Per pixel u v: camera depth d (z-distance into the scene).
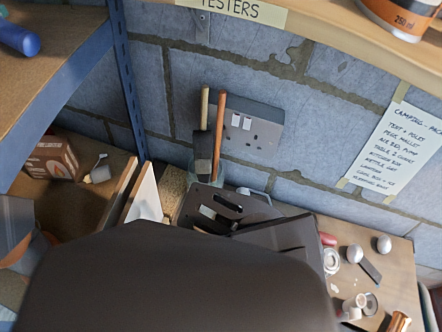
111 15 0.332
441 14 0.230
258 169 0.558
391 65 0.158
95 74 0.489
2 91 0.235
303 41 0.327
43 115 0.253
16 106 0.223
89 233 0.516
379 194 0.494
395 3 0.153
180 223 0.235
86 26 0.317
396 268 0.521
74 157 0.570
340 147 0.441
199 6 0.177
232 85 0.420
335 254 0.490
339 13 0.168
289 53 0.347
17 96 0.232
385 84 0.323
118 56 0.386
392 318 0.435
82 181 0.584
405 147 0.382
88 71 0.322
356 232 0.573
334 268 0.473
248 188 0.595
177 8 0.344
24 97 0.231
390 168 0.429
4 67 0.260
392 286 0.496
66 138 0.527
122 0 0.346
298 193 0.578
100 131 0.638
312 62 0.345
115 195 0.332
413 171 0.412
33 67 0.261
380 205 0.519
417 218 0.508
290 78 0.377
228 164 0.577
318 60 0.340
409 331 0.437
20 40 0.252
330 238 0.534
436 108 0.310
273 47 0.349
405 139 0.371
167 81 0.453
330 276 0.511
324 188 0.537
